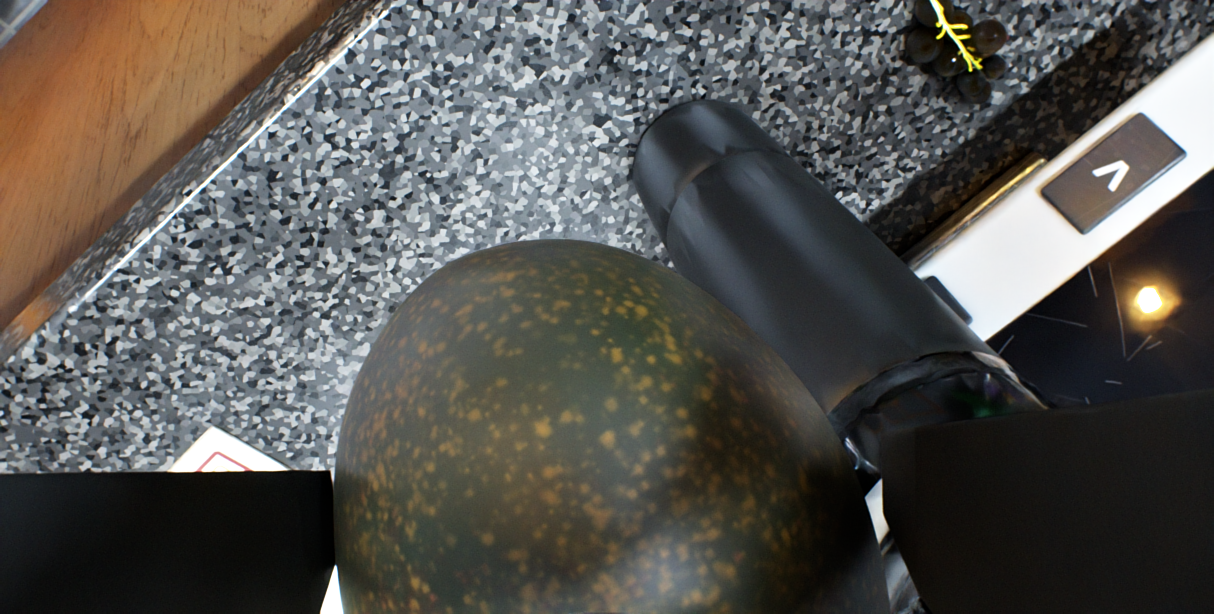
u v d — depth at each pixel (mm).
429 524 113
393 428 118
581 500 108
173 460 374
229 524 108
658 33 335
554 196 355
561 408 110
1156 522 80
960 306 329
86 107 610
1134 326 308
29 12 1145
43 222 514
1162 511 80
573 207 358
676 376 114
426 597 114
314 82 320
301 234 343
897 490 129
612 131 348
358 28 316
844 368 231
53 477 82
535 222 358
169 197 334
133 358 351
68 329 342
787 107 357
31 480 80
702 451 111
